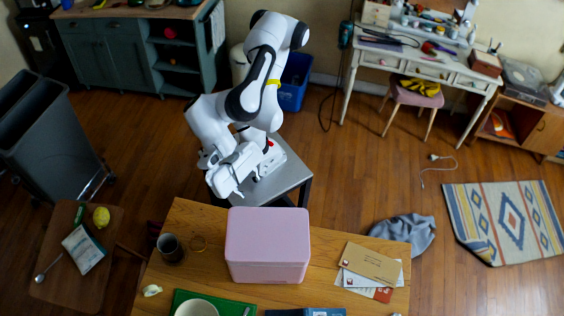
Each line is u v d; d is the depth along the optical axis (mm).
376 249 1214
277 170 1535
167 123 2522
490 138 2336
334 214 2123
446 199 2198
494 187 2270
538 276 1839
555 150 2216
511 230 2056
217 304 1066
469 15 1938
